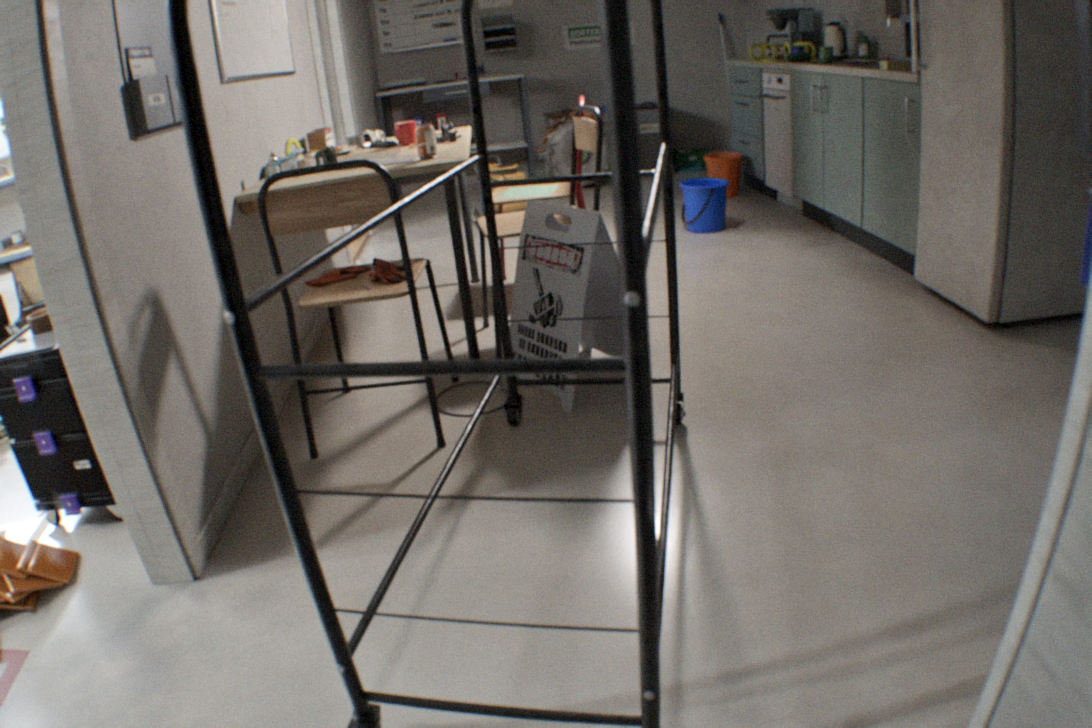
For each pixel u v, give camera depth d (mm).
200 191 791
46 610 1557
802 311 2828
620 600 1484
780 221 4140
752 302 2970
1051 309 2443
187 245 1865
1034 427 1857
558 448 2074
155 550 1608
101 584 1654
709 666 1290
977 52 2174
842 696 1174
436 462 2072
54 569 1650
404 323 3171
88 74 1335
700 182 4125
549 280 2279
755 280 3219
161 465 1560
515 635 1423
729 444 1993
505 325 2108
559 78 6010
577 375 2502
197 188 791
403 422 2318
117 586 1645
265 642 1451
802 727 1130
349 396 2541
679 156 6066
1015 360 2243
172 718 1253
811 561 1515
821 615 1365
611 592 1510
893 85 2831
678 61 6014
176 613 1546
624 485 1870
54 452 1759
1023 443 1794
